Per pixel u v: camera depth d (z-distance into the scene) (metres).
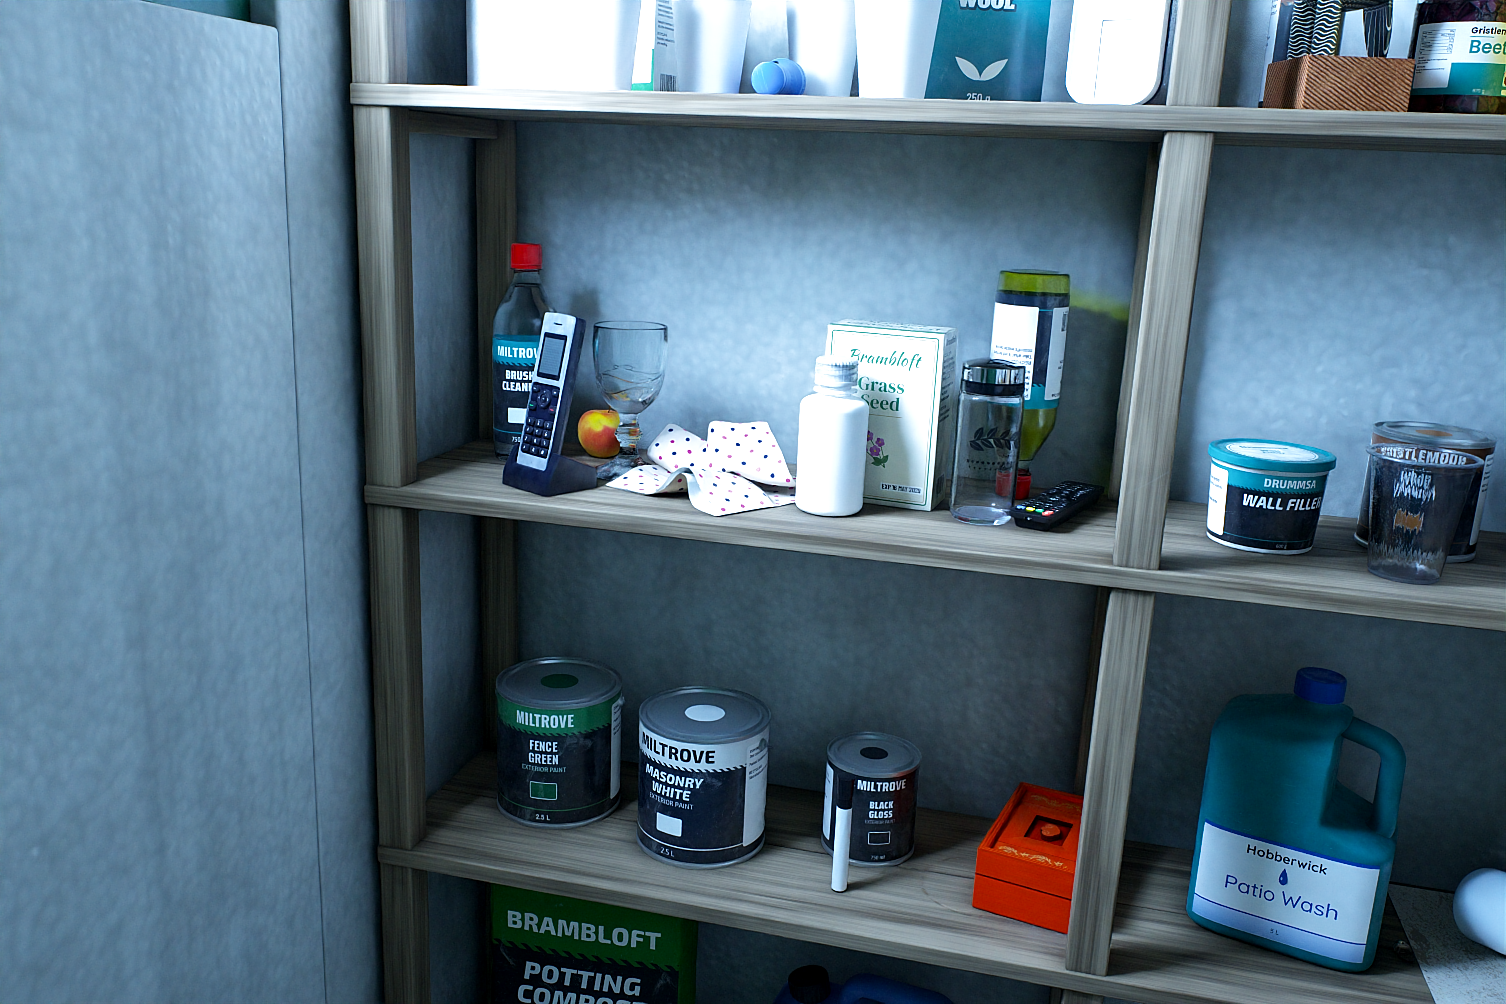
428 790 1.568
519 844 1.447
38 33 0.875
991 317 1.427
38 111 0.882
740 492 1.298
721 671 1.615
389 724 1.392
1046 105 1.072
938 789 1.578
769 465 1.333
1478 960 1.302
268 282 1.153
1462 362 1.318
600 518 1.265
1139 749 1.502
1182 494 1.420
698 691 1.503
